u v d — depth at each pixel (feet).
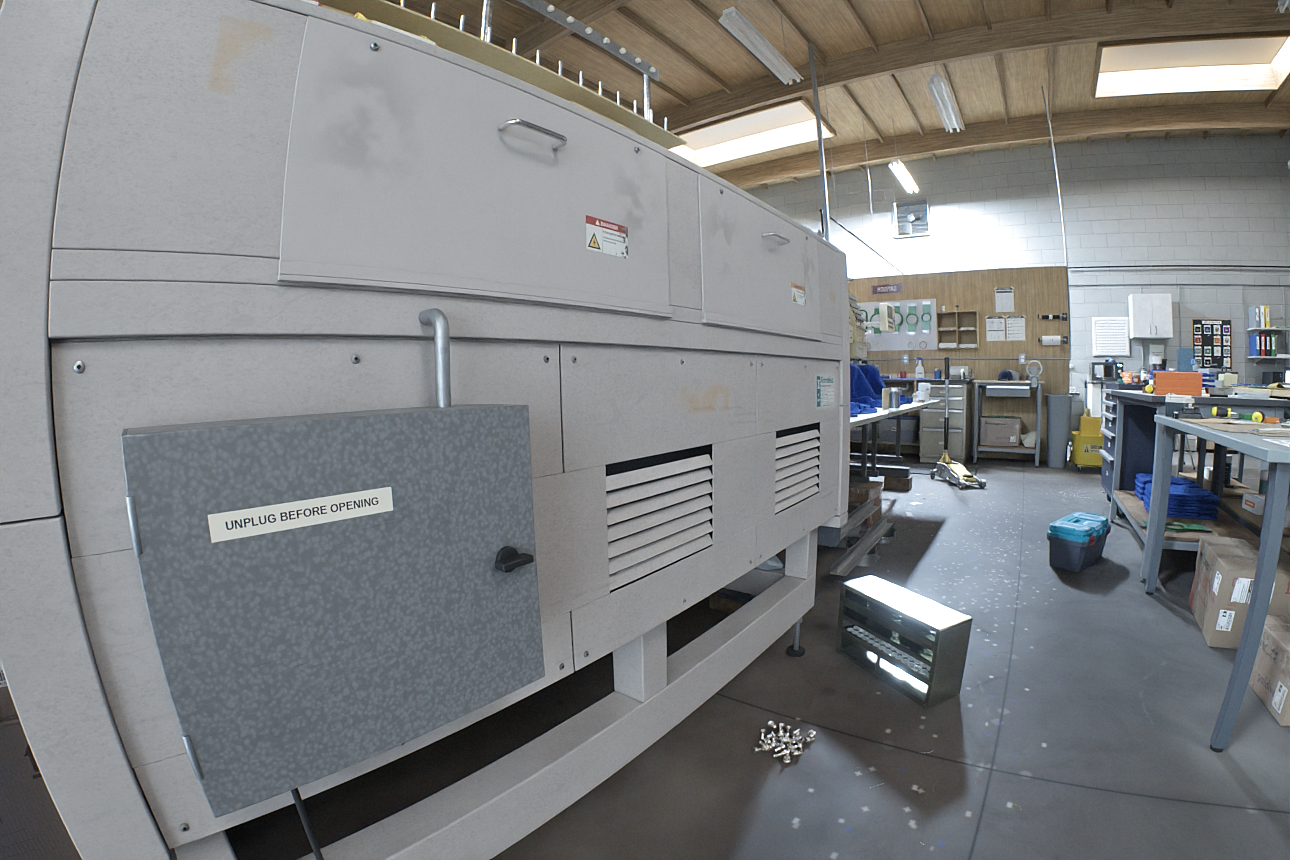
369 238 1.605
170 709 1.140
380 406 1.721
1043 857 2.350
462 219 1.881
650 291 2.766
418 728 1.444
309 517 1.214
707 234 3.178
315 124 1.408
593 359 2.523
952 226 24.412
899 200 25.977
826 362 4.937
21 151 0.765
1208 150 15.650
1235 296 15.919
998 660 4.921
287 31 1.281
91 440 1.018
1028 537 8.911
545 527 2.325
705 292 3.175
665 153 2.846
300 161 1.391
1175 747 2.870
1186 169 16.549
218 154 1.198
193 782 1.155
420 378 1.837
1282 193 13.622
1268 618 3.262
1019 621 5.715
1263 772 2.201
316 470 1.230
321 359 1.550
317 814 3.017
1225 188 15.459
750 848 2.951
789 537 4.398
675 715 3.603
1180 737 2.954
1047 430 16.421
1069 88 15.585
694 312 3.108
